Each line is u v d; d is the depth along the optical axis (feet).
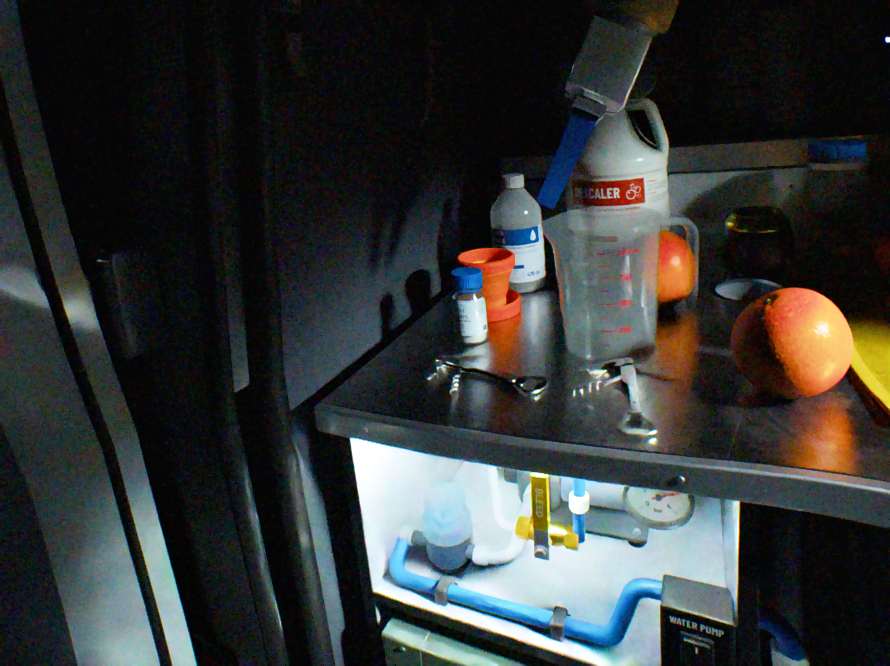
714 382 1.593
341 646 2.049
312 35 1.985
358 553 1.965
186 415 1.775
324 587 1.995
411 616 1.944
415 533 2.090
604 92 1.691
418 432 1.634
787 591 1.483
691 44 3.943
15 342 1.262
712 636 1.347
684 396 1.553
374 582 1.975
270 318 1.734
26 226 1.311
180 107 1.610
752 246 1.994
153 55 1.648
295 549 1.791
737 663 1.367
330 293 2.169
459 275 2.173
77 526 1.323
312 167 2.028
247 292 1.736
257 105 1.648
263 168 1.678
